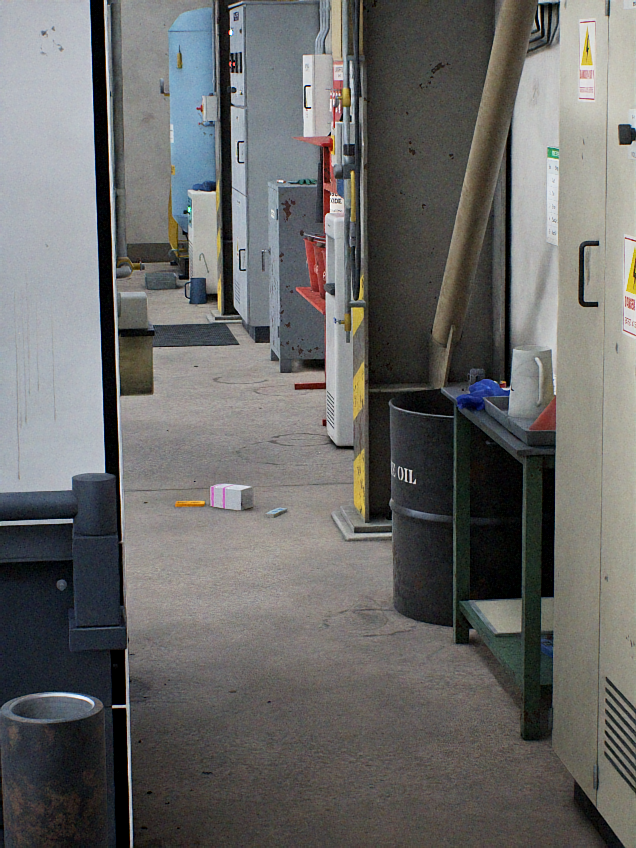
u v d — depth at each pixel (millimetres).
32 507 3346
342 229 8525
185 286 13966
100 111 3590
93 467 3509
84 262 3553
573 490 4273
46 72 3588
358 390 7139
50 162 3568
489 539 5870
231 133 12631
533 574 4871
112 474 3392
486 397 5291
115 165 4116
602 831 4308
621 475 3903
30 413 3508
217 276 14152
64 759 1844
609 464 3986
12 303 3528
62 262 3548
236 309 12656
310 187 10700
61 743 1841
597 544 4094
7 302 3528
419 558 5972
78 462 3507
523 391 5175
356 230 6611
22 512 3346
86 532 3355
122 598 3516
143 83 16709
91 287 3549
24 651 3509
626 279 3826
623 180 3826
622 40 3802
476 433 5817
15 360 3516
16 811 1861
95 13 3612
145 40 16652
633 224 3769
